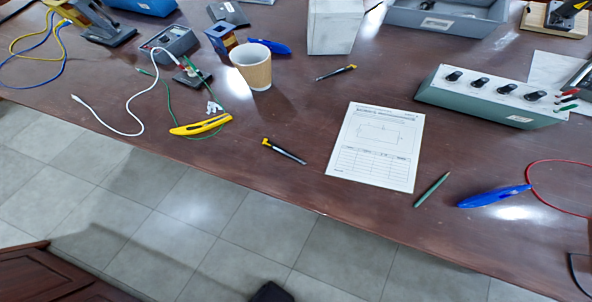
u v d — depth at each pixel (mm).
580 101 430
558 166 374
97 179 1315
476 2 573
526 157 383
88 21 531
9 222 1217
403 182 369
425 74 480
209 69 514
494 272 308
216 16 560
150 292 1038
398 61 501
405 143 402
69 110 474
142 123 450
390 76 481
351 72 491
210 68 515
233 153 410
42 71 534
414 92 459
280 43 497
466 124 419
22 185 1316
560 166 374
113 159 1373
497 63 486
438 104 428
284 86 481
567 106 331
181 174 1308
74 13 502
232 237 1135
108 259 1111
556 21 501
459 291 991
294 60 516
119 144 1421
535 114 356
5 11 661
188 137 430
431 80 399
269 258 1083
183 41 523
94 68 531
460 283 1005
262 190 375
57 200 1265
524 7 571
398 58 506
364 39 540
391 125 421
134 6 599
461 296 983
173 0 605
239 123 441
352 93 464
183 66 479
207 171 398
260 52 410
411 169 379
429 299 982
